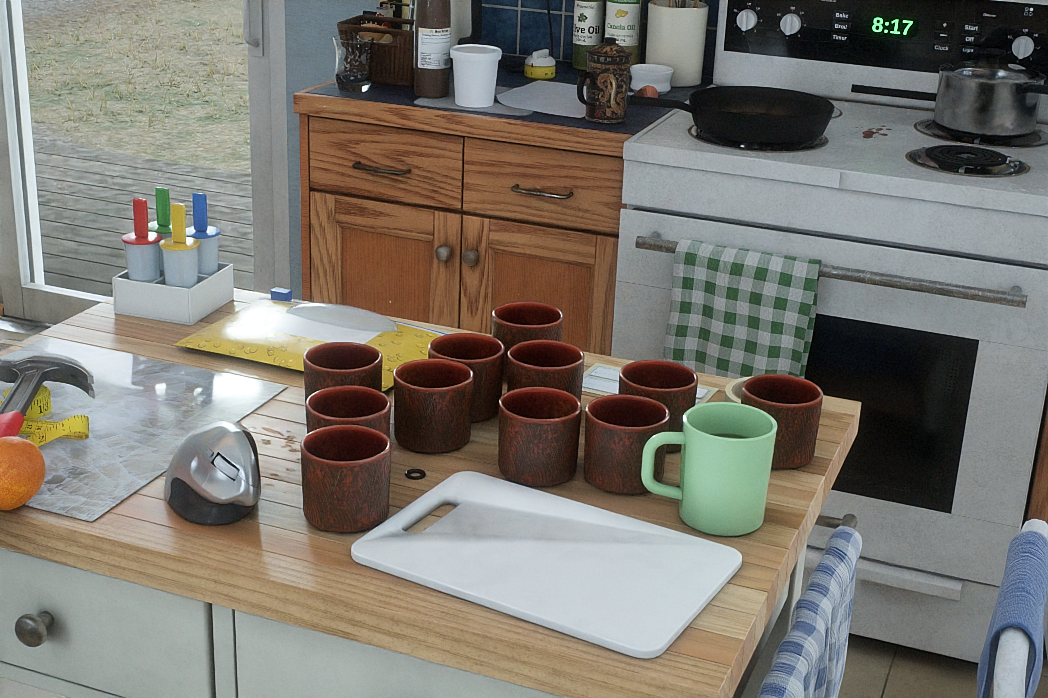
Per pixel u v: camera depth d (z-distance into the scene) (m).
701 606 1.199
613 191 2.725
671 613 1.181
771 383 1.494
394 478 1.402
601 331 2.829
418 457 1.446
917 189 2.447
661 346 2.709
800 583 1.670
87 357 1.645
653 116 2.822
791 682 1.272
